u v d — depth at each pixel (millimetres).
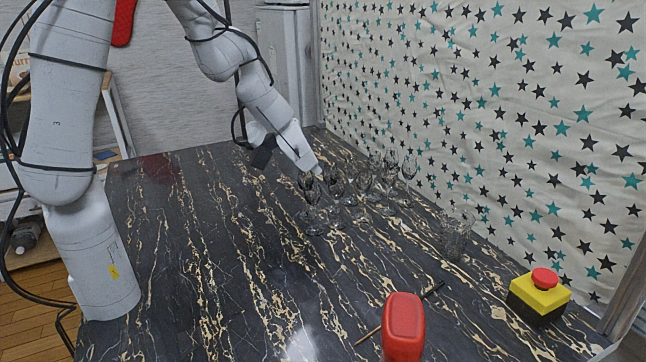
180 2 545
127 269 629
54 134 464
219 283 701
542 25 574
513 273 701
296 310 636
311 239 819
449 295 656
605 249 561
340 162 1182
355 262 745
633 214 513
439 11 773
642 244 484
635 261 497
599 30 500
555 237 639
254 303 653
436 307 633
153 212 940
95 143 2028
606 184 539
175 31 1969
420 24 837
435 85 838
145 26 1896
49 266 1826
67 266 570
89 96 478
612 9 479
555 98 583
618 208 530
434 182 923
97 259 571
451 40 761
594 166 550
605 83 509
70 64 443
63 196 497
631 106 485
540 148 629
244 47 648
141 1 1841
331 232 841
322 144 1326
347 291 674
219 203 972
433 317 613
